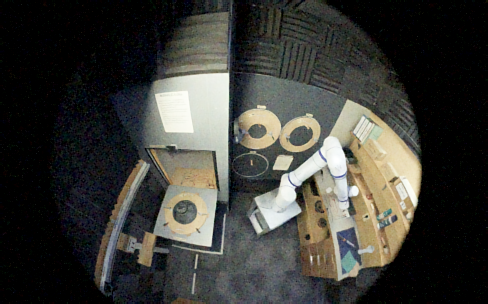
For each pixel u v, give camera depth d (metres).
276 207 1.172
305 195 1.615
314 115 0.957
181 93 0.543
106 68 0.316
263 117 1.016
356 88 0.641
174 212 1.051
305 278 1.113
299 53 0.582
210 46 0.346
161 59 0.375
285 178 1.171
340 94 0.741
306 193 1.637
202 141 0.792
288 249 1.460
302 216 1.728
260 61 0.678
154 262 0.933
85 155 0.380
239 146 1.316
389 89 0.444
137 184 0.806
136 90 0.497
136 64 0.362
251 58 0.652
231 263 1.342
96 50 0.210
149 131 0.728
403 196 0.333
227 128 0.709
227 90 0.537
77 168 0.312
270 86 0.820
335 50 0.480
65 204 0.213
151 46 0.318
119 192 0.672
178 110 0.619
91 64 0.243
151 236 0.931
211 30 0.306
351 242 0.769
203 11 0.237
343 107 0.828
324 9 0.201
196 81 0.499
